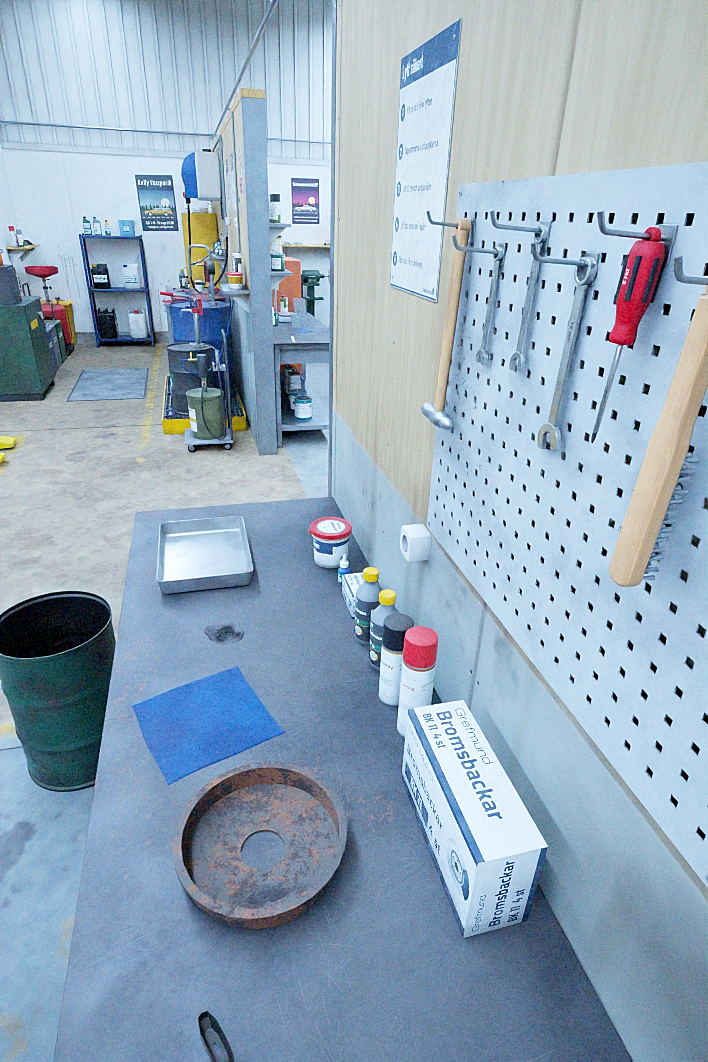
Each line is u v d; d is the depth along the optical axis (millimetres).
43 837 1967
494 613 1025
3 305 5870
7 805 2067
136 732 1206
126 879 941
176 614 1562
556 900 909
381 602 1324
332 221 1866
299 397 5384
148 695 1299
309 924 890
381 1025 782
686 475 548
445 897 932
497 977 835
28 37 7382
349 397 1873
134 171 8252
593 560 716
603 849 779
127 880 940
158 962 839
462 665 1183
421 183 1156
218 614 1567
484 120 906
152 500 4268
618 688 693
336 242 1854
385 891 937
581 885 838
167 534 1926
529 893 868
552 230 736
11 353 6076
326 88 8384
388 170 1338
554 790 886
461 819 855
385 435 1541
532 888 863
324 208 9050
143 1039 761
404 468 1418
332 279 1936
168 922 886
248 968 836
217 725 1228
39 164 7958
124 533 3822
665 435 528
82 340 9049
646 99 594
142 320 8846
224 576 1651
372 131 1421
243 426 5667
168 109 8049
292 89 8291
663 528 569
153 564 1778
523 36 787
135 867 959
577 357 711
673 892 659
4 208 7660
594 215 659
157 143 8188
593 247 665
